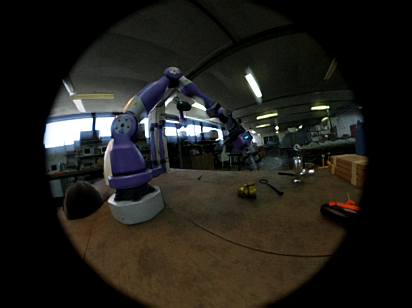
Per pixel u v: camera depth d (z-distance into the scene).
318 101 2.459
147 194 0.186
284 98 3.260
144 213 0.146
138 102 0.173
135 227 0.120
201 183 0.395
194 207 0.208
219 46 1.203
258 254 0.064
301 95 2.590
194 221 0.155
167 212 0.188
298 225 0.077
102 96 1.357
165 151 3.288
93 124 1.983
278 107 4.398
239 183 0.332
